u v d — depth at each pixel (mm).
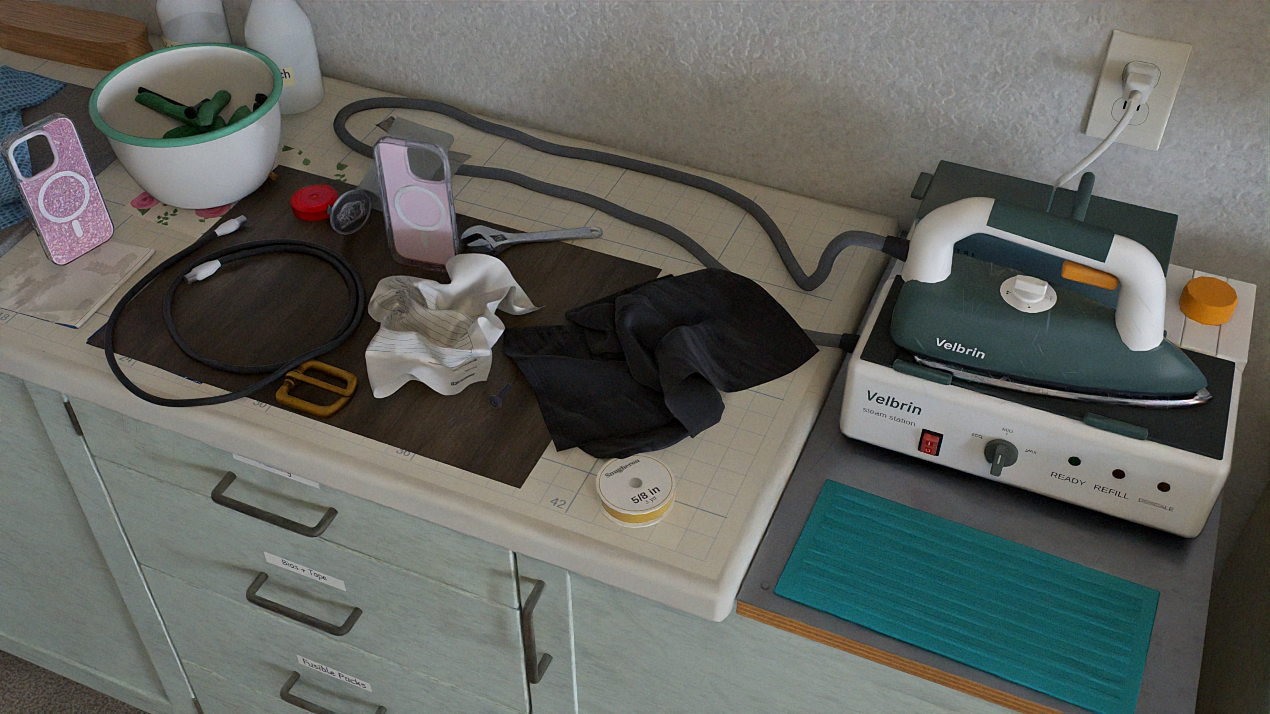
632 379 1198
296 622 1467
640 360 1187
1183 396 1071
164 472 1362
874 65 1316
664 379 1160
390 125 1530
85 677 1852
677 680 1236
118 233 1379
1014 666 1014
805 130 1399
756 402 1201
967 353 1078
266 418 1183
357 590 1361
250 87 1461
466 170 1448
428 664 1405
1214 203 1266
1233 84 1183
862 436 1169
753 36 1350
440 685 1426
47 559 1648
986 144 1323
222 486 1291
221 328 1269
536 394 1202
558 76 1485
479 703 1417
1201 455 1043
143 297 1302
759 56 1362
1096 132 1261
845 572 1077
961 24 1250
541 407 1190
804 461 1175
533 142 1488
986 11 1232
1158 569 1089
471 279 1254
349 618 1375
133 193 1430
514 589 1237
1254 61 1162
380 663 1450
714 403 1172
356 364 1233
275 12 1595
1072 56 1227
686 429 1156
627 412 1174
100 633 1737
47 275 1326
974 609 1054
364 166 1470
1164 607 1061
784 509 1134
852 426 1165
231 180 1369
